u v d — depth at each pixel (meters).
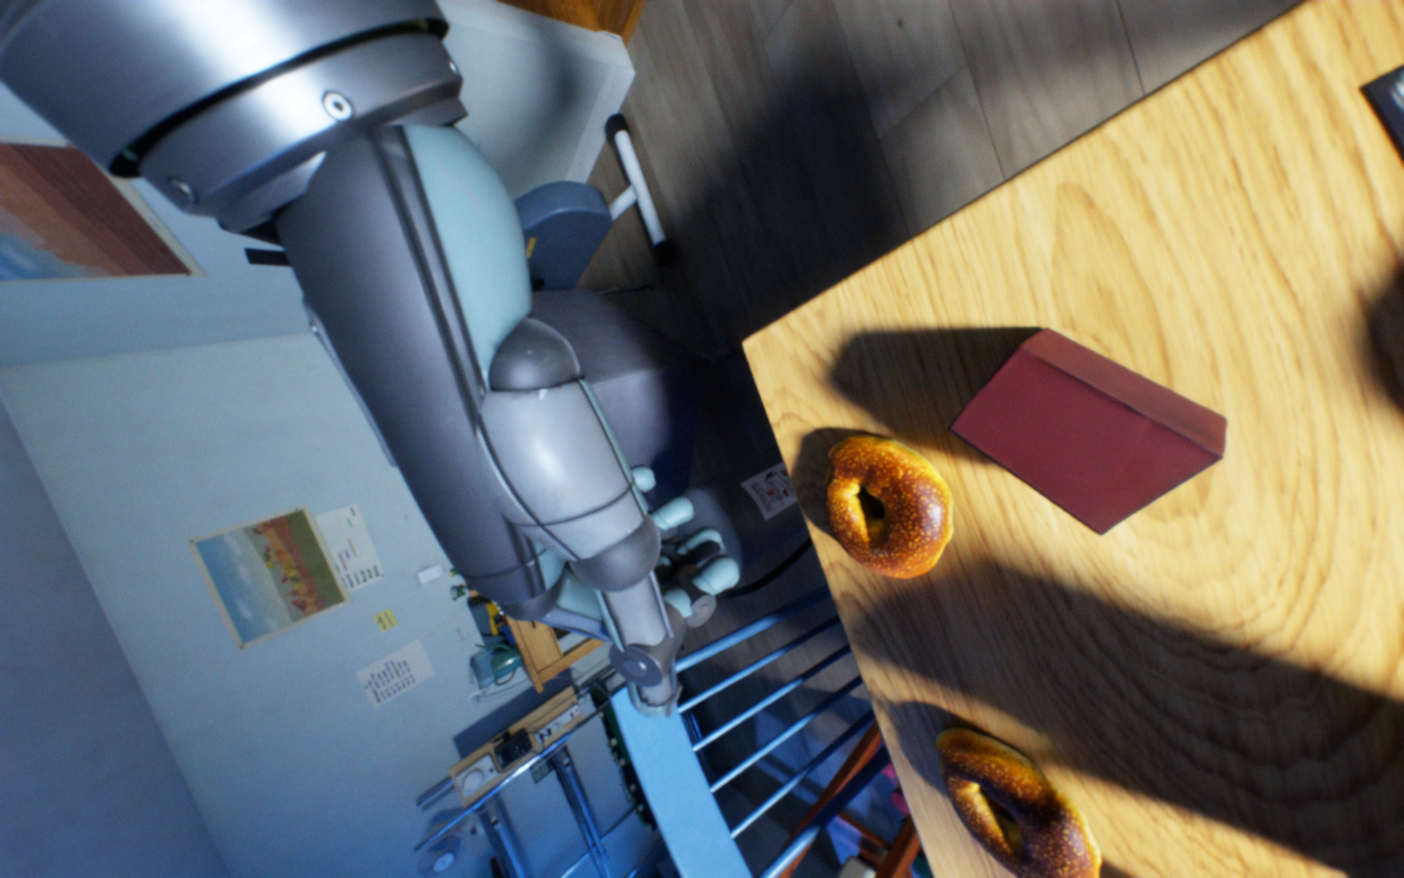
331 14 0.059
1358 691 0.166
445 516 0.098
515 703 2.427
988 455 0.195
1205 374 0.170
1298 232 0.144
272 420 2.035
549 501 0.096
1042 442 0.178
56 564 1.549
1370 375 0.142
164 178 0.066
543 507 0.096
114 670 1.604
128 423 1.780
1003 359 0.221
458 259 0.078
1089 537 0.218
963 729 0.311
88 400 1.730
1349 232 0.137
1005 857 0.291
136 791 1.488
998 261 0.210
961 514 0.265
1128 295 0.179
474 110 1.300
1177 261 0.166
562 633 2.554
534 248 1.488
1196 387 0.173
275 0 0.055
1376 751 0.168
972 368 0.234
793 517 0.836
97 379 1.752
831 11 0.876
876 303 0.263
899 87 0.828
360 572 2.129
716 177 1.246
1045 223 0.192
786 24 0.953
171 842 1.539
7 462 1.526
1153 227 0.168
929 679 0.327
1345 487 0.153
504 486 0.093
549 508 0.096
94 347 1.705
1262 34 0.138
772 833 2.372
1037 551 0.239
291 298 1.851
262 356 2.051
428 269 0.075
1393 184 0.129
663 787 0.599
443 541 0.104
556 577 0.122
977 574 0.270
